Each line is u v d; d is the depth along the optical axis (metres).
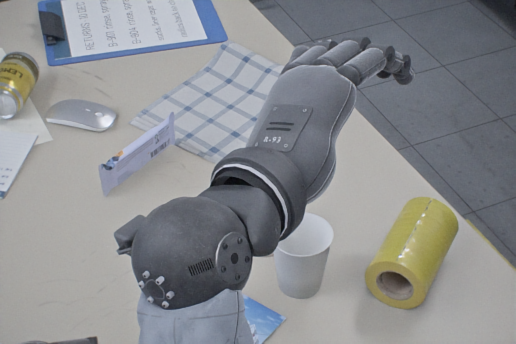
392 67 0.700
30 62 1.560
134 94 1.589
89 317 1.217
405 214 1.260
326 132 0.631
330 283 1.264
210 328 0.544
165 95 1.573
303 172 0.615
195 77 1.613
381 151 1.476
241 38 1.721
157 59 1.669
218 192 0.603
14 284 1.261
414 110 2.797
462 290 1.255
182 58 1.672
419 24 3.161
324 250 1.183
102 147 1.482
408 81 0.724
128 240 0.645
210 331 0.544
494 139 2.694
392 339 1.191
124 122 1.530
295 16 3.198
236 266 0.554
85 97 1.582
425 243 1.212
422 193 1.401
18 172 1.433
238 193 0.592
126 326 1.206
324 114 0.636
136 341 1.188
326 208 1.376
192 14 1.776
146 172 1.436
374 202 1.386
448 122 2.753
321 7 3.243
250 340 0.566
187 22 1.755
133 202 1.385
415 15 3.205
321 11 3.223
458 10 3.231
